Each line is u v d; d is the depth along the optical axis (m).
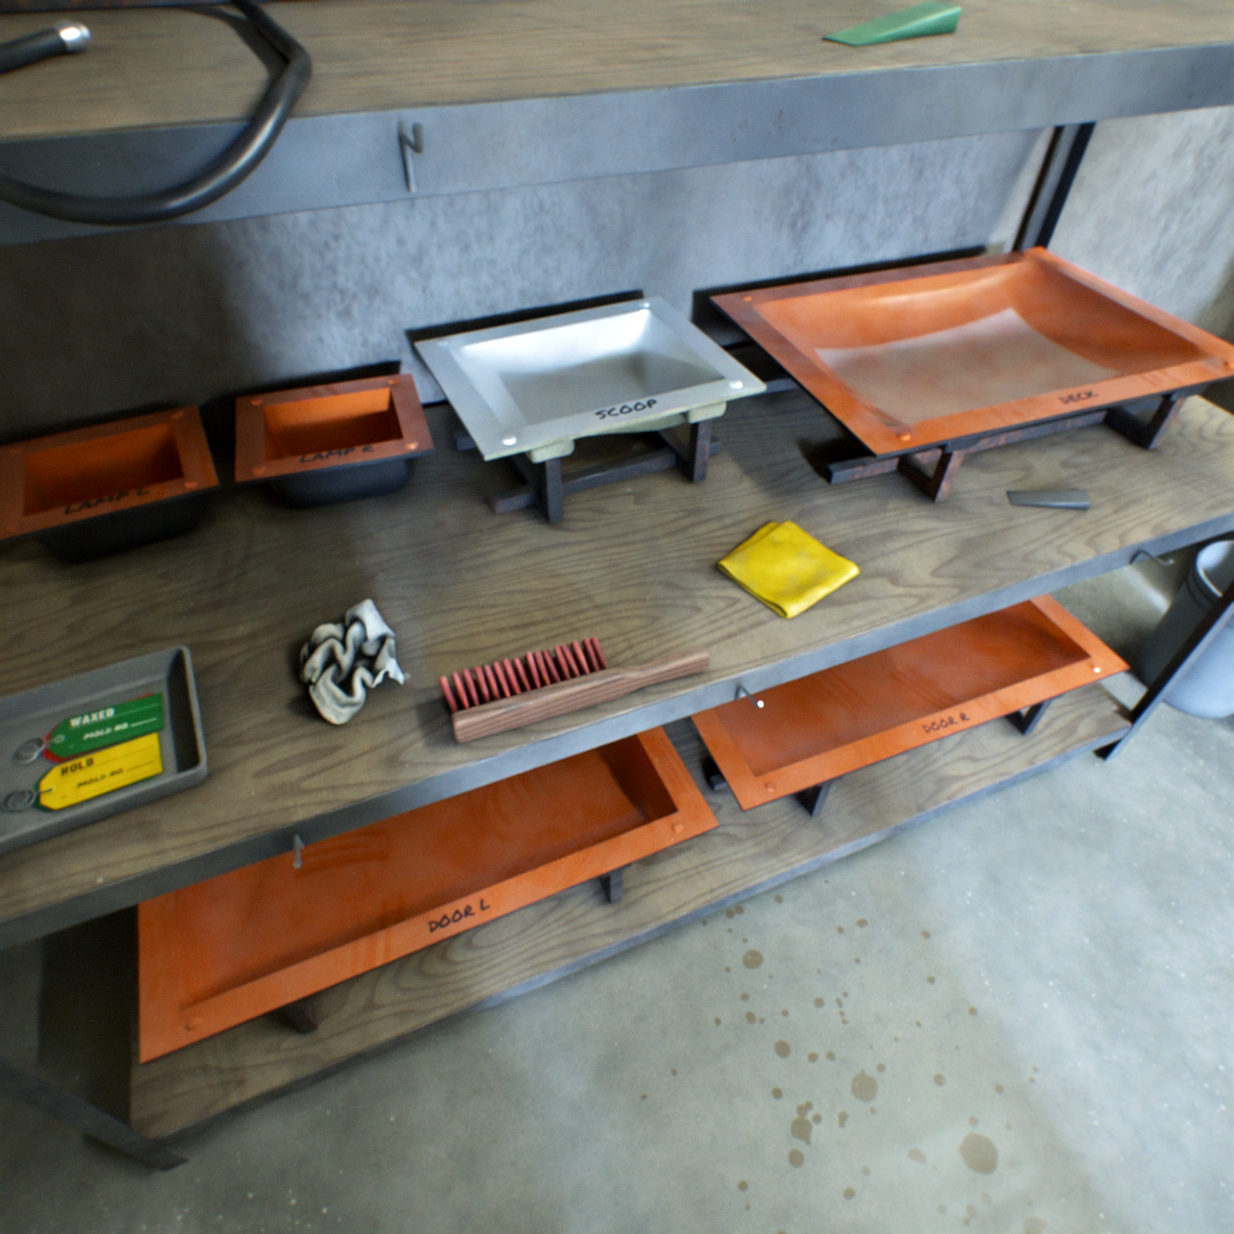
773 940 1.614
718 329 1.628
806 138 0.560
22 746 0.897
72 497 1.191
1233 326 2.357
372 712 0.951
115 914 1.626
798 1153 1.355
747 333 1.380
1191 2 0.799
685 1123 1.383
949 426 1.174
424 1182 1.316
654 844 1.413
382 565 1.139
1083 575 1.207
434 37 0.593
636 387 1.382
